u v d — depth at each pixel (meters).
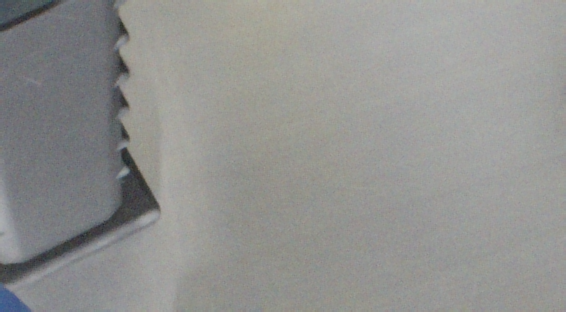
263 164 0.361
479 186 0.374
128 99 0.357
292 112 0.366
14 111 0.266
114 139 0.304
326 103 0.368
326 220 0.362
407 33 0.377
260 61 0.366
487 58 0.381
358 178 0.366
